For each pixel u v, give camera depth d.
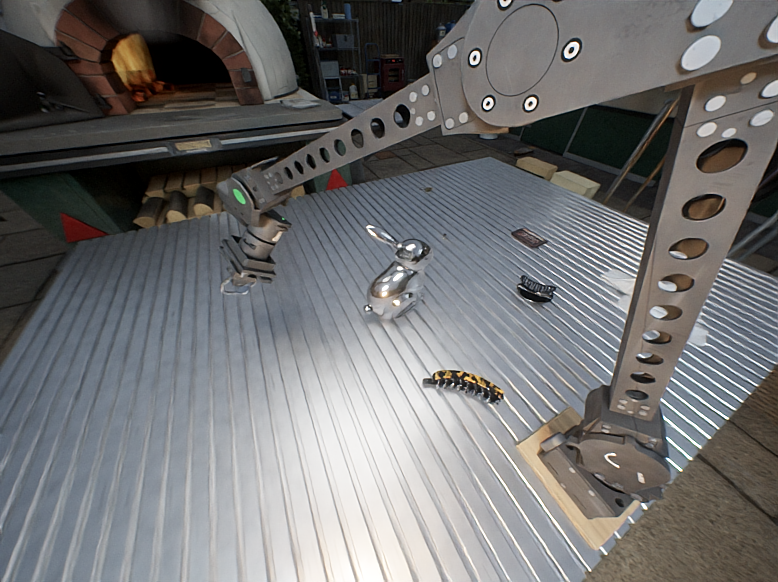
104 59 1.002
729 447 1.064
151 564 0.327
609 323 0.607
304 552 0.334
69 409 0.464
